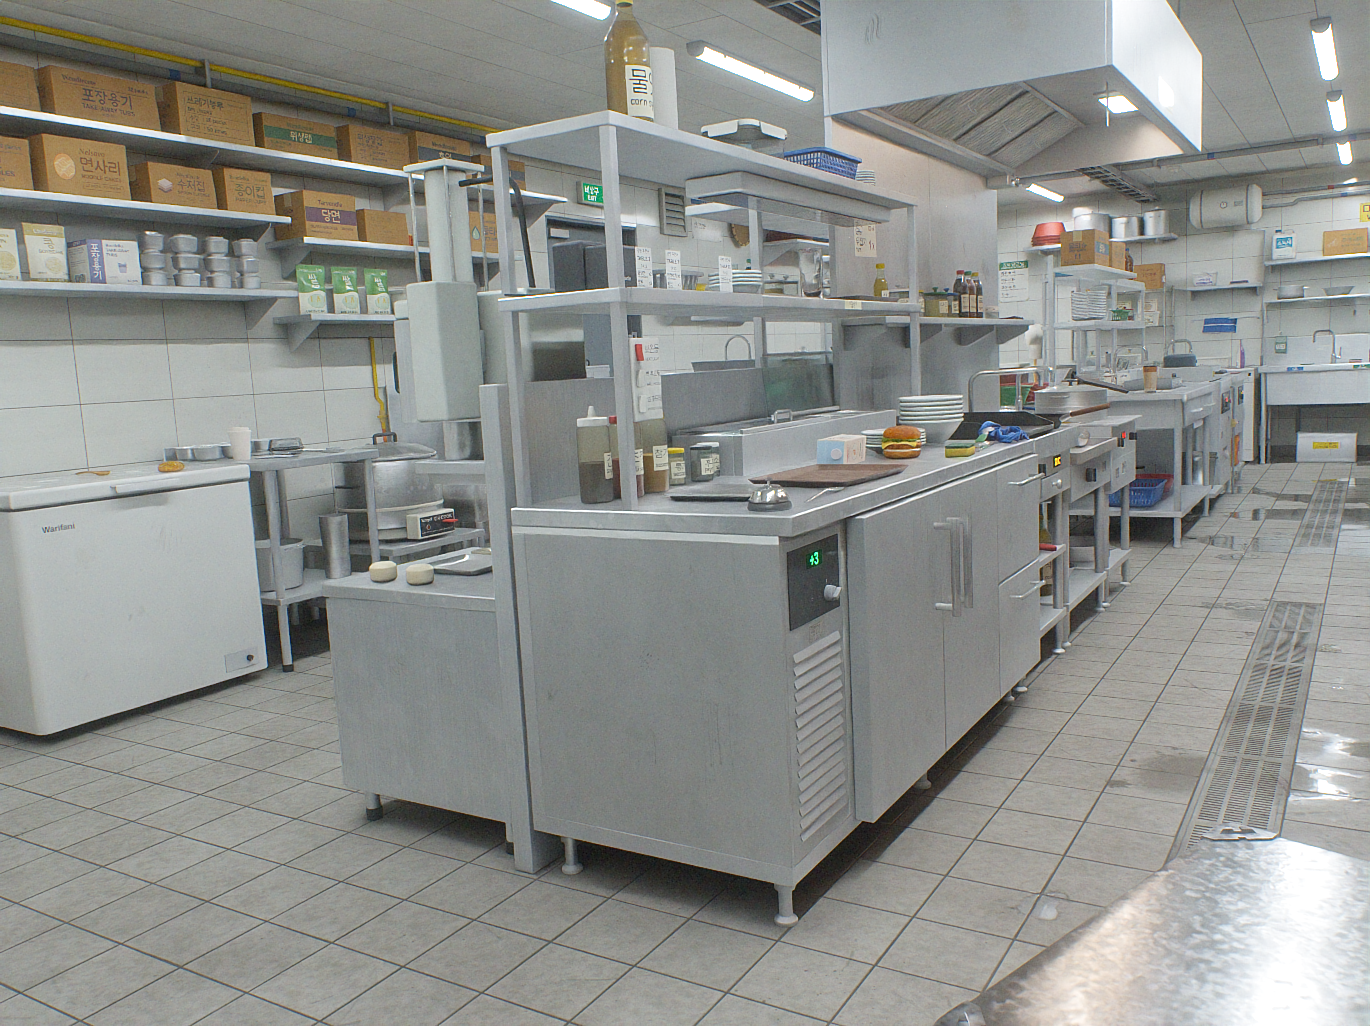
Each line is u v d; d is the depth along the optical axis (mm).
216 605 4203
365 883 2556
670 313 2830
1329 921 1506
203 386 4868
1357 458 9983
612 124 2177
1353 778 2857
